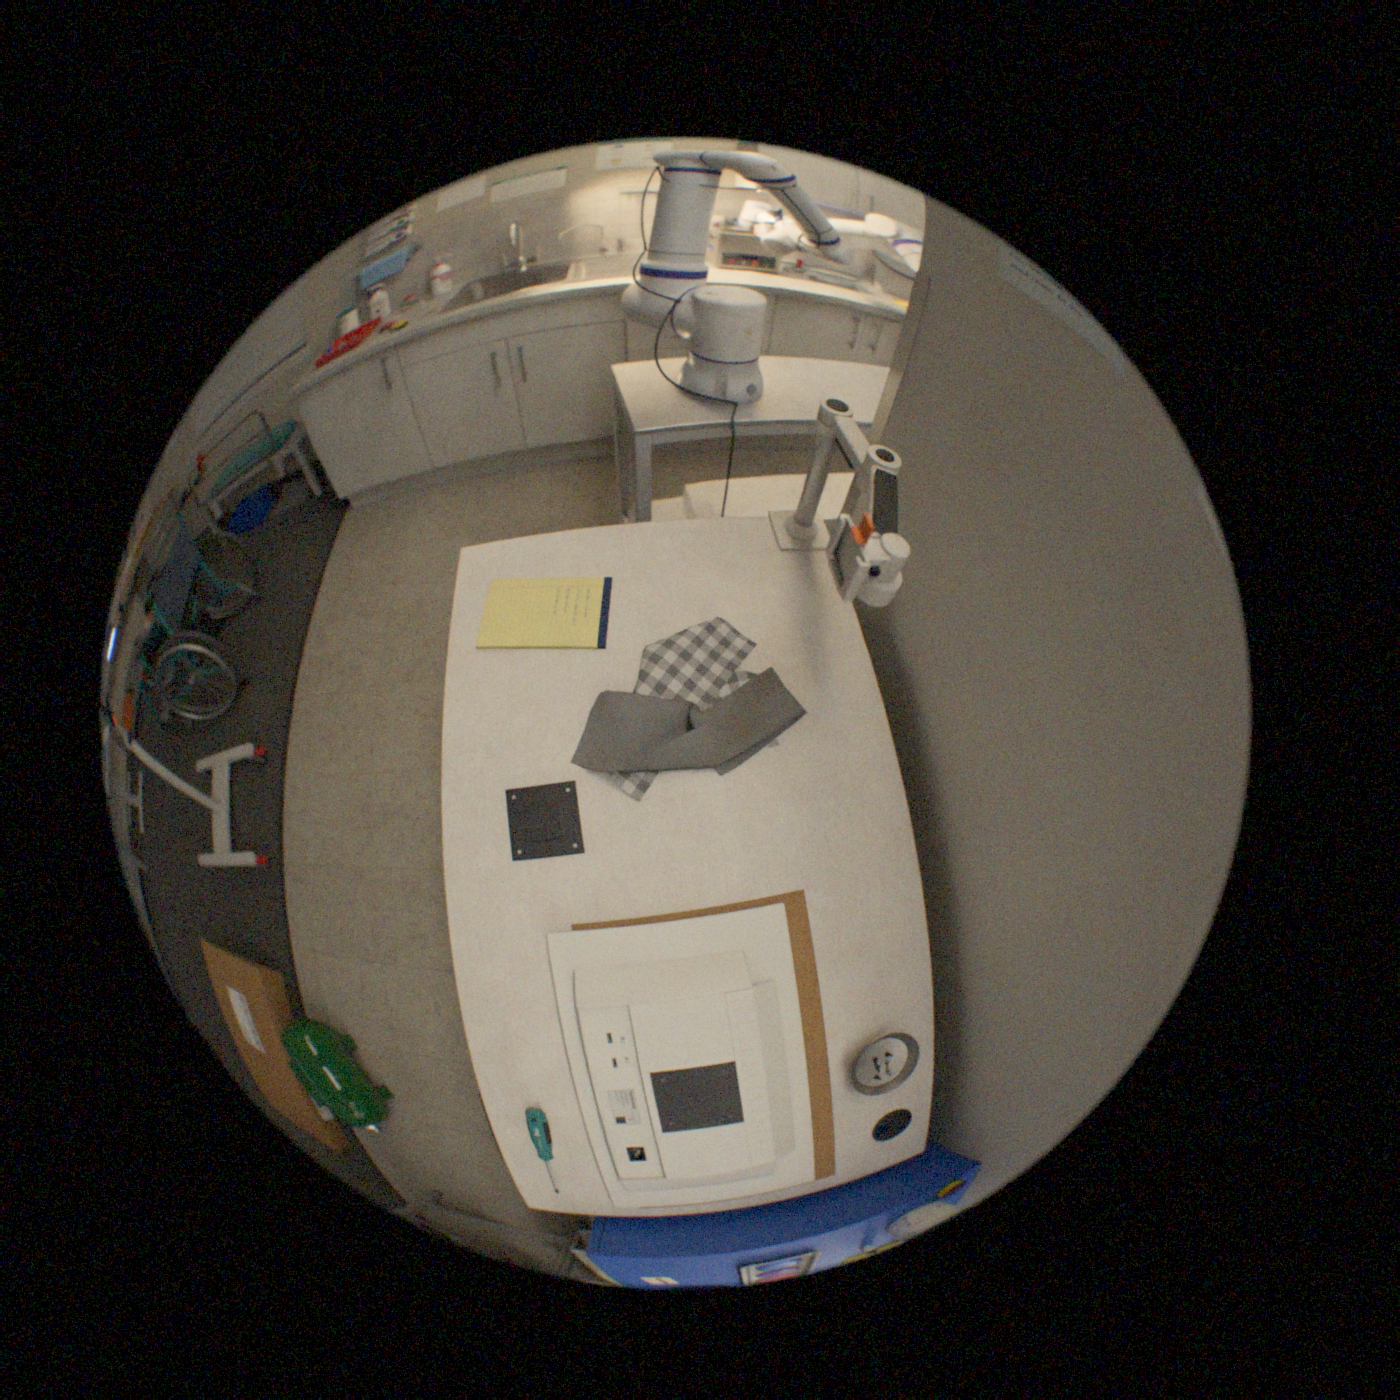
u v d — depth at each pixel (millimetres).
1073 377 223
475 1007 562
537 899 628
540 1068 533
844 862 658
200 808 1295
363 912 1254
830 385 1066
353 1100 765
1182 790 206
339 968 1166
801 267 1259
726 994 546
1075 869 370
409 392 1350
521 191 754
